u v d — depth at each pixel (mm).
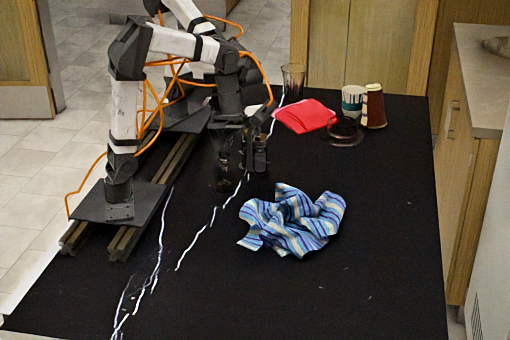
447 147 2917
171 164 1812
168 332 1299
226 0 5808
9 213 3219
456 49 2837
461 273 2430
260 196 1745
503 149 2045
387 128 2111
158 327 1311
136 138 1568
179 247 1544
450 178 2687
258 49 5345
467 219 2305
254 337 1289
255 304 1373
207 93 2349
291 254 1524
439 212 2963
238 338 1286
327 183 1807
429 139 2045
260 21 6015
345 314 1348
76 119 4161
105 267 1477
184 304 1371
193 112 2074
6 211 3234
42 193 3383
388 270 1475
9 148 3812
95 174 3557
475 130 2125
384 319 1336
